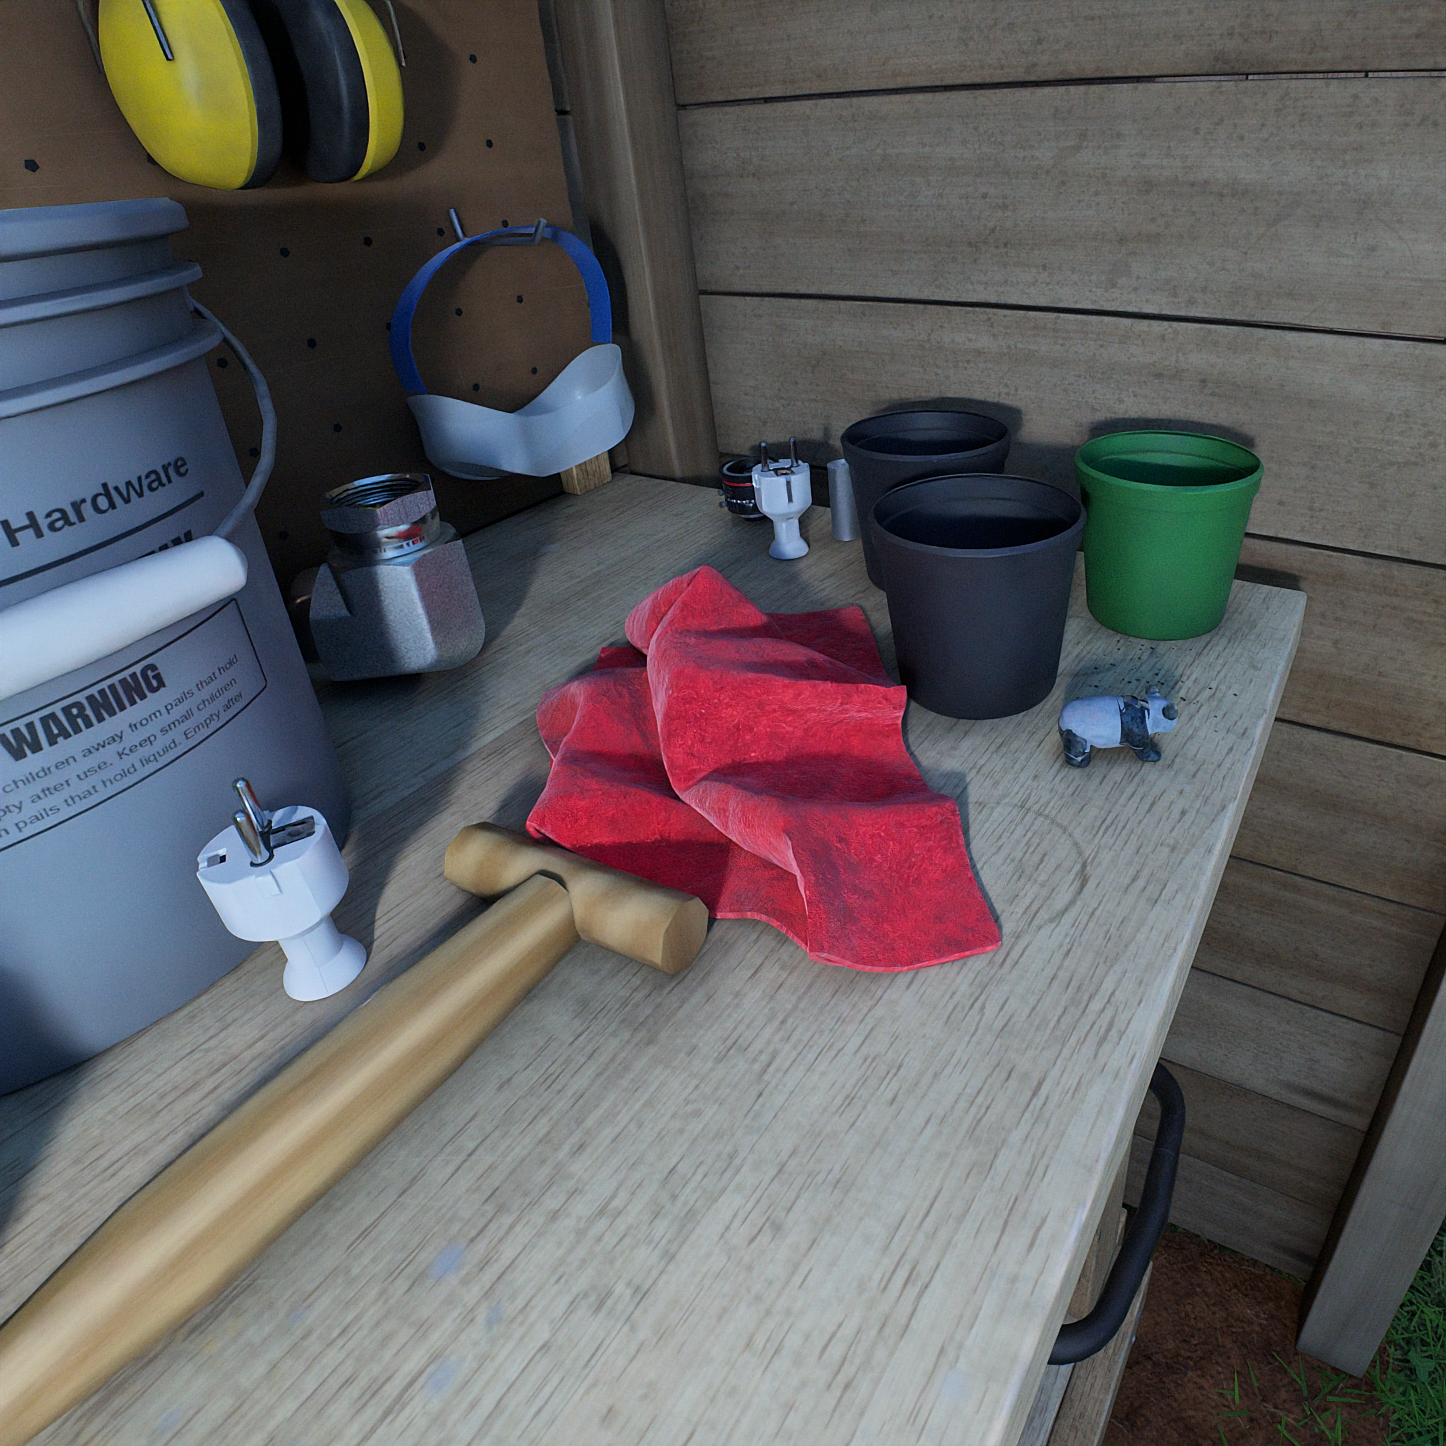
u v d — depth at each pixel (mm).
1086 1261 727
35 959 242
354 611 420
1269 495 595
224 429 302
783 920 306
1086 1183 230
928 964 296
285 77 426
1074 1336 285
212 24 364
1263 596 529
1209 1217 949
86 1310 174
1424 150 473
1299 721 653
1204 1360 895
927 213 620
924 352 667
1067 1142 241
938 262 632
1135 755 397
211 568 242
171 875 269
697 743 370
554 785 337
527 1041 271
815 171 644
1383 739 628
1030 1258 214
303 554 522
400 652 434
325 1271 210
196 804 274
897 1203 227
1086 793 375
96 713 242
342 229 503
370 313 529
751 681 373
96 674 241
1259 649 475
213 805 280
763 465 567
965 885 325
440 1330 199
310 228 488
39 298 214
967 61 563
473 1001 257
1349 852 679
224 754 283
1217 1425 844
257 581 307
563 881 300
